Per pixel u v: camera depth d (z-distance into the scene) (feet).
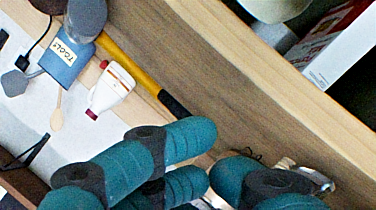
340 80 2.421
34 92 3.141
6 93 2.841
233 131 1.750
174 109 1.888
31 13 2.933
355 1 2.061
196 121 0.546
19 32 3.040
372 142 1.101
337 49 1.968
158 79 1.967
